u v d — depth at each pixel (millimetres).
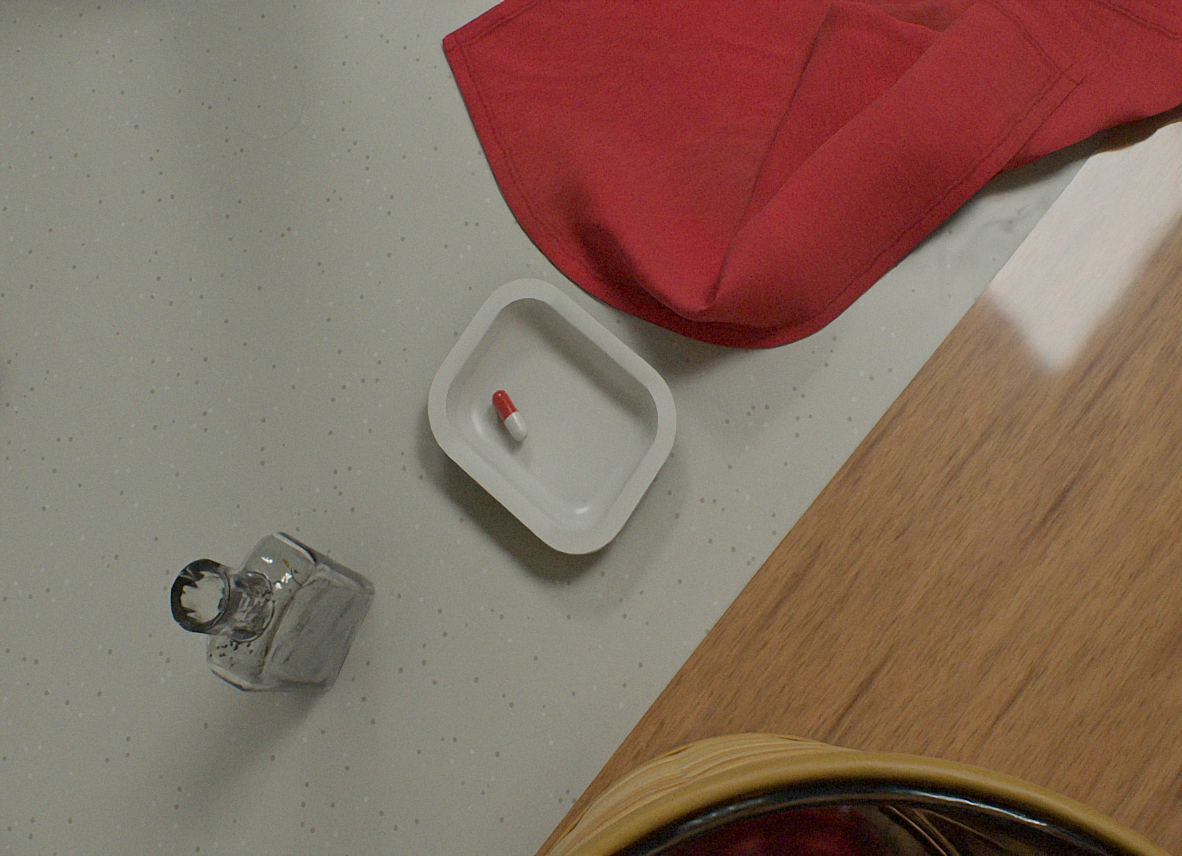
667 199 421
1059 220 411
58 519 412
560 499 399
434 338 418
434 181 432
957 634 381
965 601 383
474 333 400
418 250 426
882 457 396
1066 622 379
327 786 384
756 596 388
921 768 181
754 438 401
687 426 404
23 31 460
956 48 406
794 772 182
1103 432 393
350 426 412
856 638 383
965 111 397
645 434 399
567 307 400
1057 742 371
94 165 443
